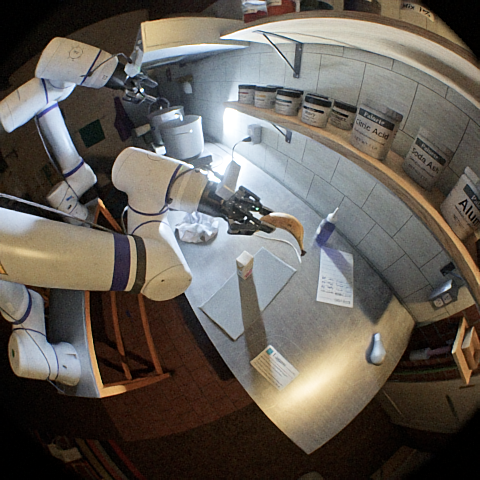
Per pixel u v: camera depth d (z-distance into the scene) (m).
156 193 0.282
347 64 0.234
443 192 0.200
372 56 0.160
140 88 0.274
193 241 0.595
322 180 0.580
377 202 0.415
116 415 0.583
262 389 0.320
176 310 1.270
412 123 0.199
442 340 0.223
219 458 0.465
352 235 0.565
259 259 0.559
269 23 0.160
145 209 0.305
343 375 0.317
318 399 0.283
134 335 1.101
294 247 0.583
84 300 0.496
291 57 0.345
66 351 0.299
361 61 0.196
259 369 0.356
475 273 0.077
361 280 0.497
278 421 0.253
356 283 0.493
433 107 0.121
